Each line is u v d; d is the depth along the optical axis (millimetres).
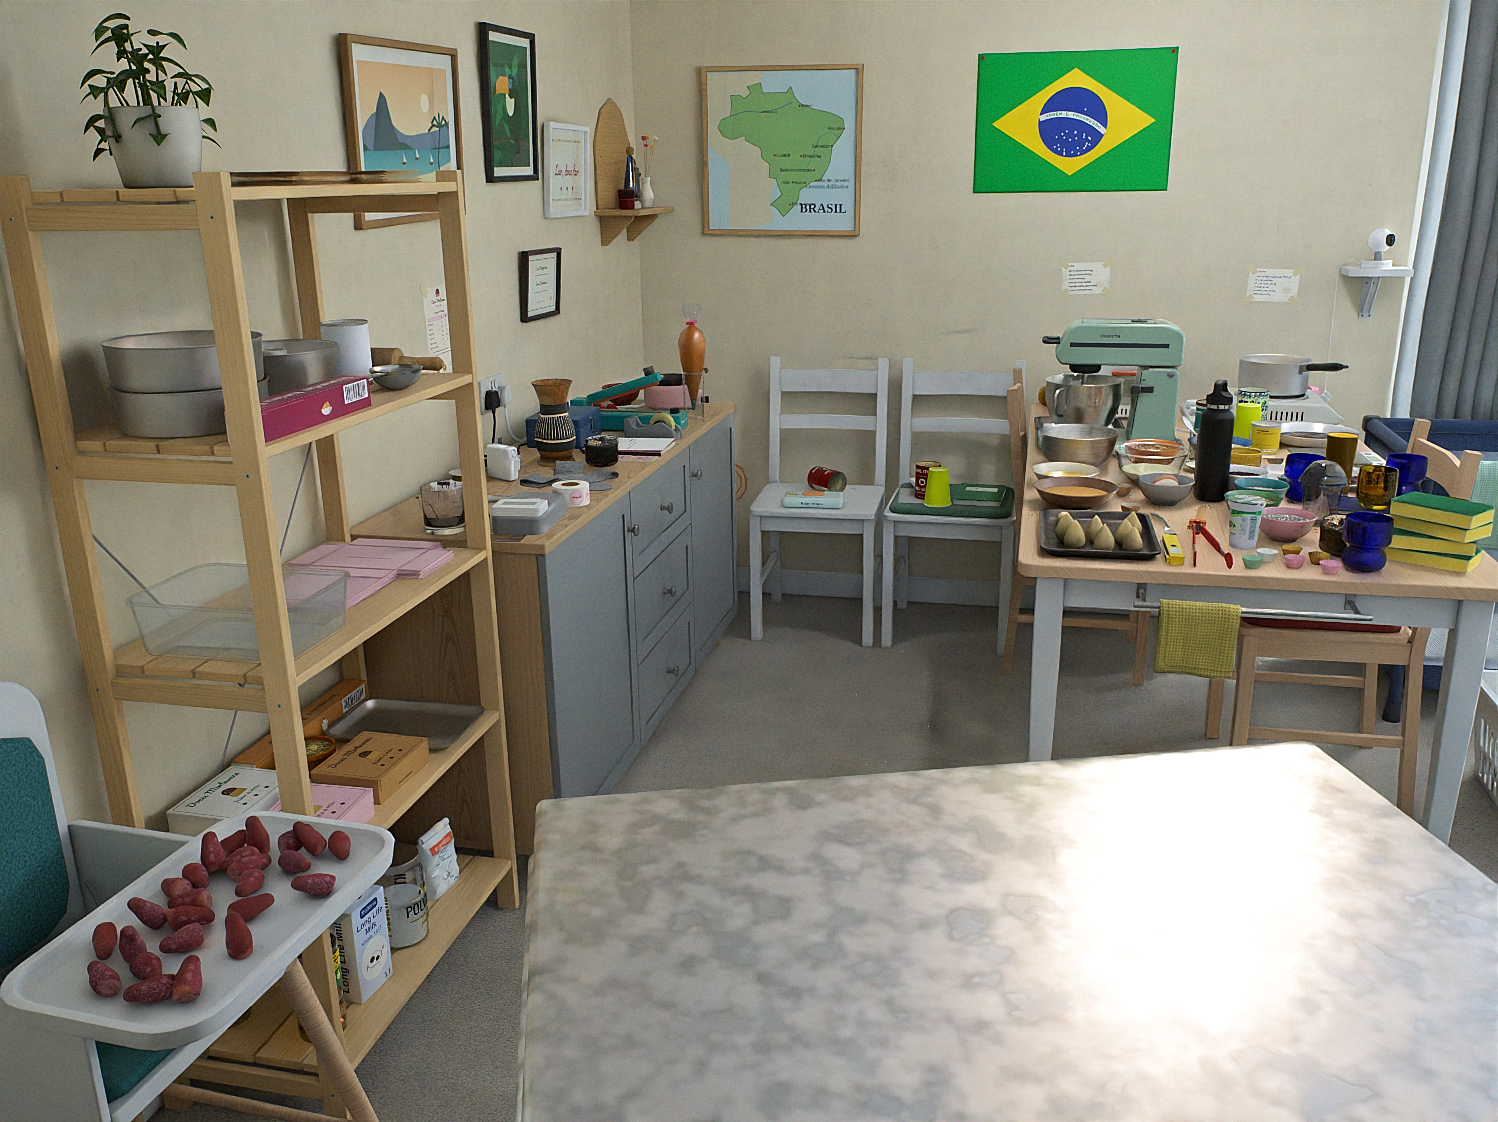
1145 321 3295
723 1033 789
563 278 3700
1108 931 887
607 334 4100
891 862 980
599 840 1019
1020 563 2470
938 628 4257
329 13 2443
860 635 4205
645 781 3221
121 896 1456
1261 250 3926
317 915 1412
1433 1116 711
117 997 1301
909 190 4112
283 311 2347
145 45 1684
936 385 4224
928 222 4128
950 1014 803
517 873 2807
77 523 1800
